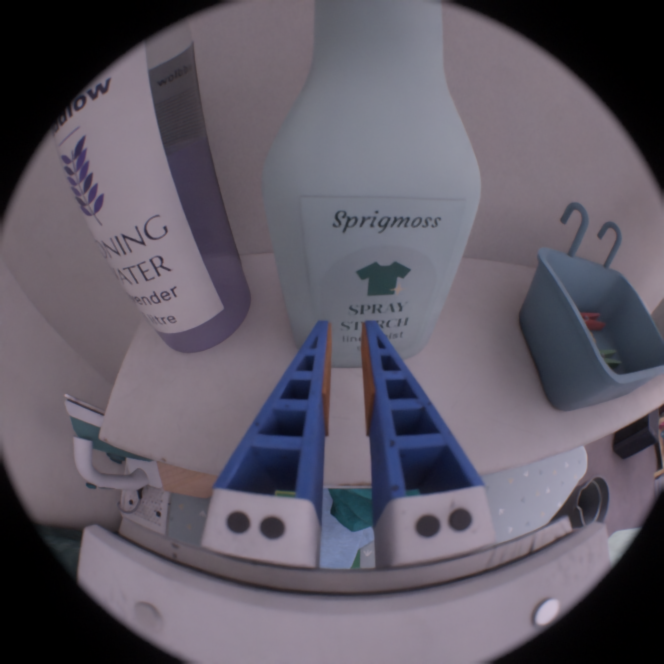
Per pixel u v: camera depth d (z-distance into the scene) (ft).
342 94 0.165
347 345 0.437
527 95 0.281
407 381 0.217
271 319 0.589
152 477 1.295
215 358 0.529
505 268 0.709
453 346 0.537
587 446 3.562
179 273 0.371
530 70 0.214
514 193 0.529
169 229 0.311
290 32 0.237
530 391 0.462
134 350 0.543
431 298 0.369
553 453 0.374
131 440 0.406
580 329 0.317
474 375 0.494
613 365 0.442
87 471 0.780
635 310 0.396
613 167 0.316
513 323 0.574
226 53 0.258
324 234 0.268
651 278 0.585
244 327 0.577
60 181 0.371
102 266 0.726
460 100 0.355
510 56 0.204
